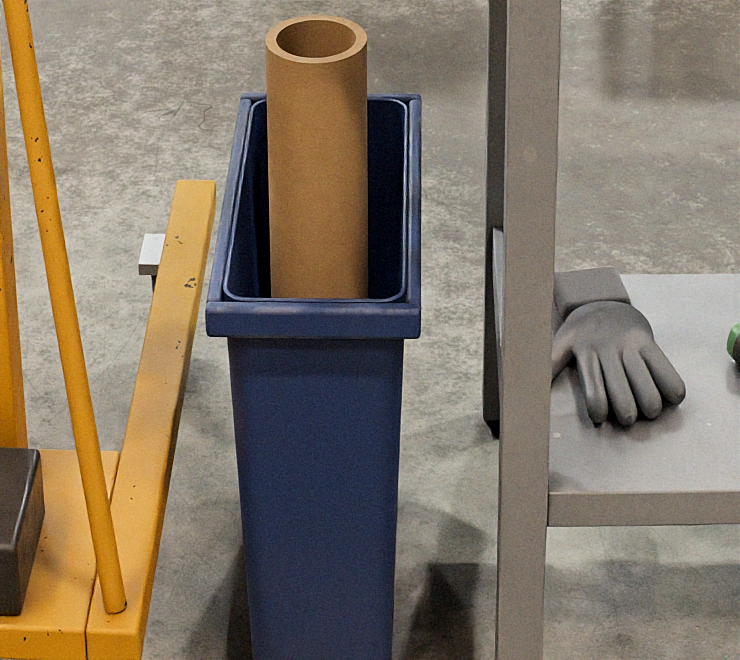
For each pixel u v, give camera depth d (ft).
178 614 6.847
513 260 5.816
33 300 8.562
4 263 6.056
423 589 6.972
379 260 7.262
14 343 6.202
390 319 5.950
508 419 5.972
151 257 7.792
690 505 6.076
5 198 6.075
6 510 5.852
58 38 10.798
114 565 5.791
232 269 6.220
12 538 5.742
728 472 6.137
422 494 7.436
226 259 6.201
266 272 7.241
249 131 6.898
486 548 7.164
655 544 7.170
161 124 9.950
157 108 10.097
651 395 6.334
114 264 8.821
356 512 6.233
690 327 6.837
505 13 7.257
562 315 6.824
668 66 10.501
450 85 10.314
